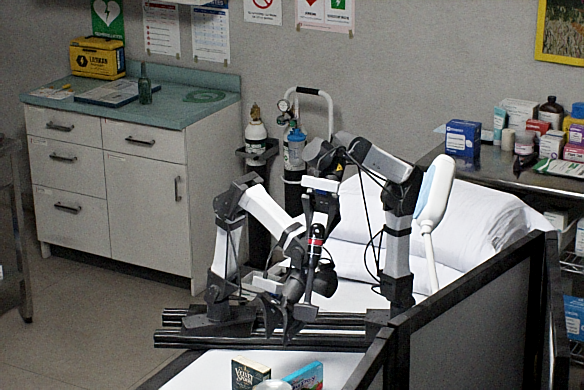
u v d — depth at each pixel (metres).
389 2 5.013
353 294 3.558
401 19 5.011
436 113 5.075
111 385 4.776
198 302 5.448
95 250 5.699
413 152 5.195
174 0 5.189
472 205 3.574
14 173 5.018
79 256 5.860
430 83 5.042
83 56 5.773
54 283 5.659
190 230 5.376
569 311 4.593
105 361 4.957
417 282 3.516
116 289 5.587
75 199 5.653
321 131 5.399
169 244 5.447
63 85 5.640
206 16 5.507
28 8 6.043
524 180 4.399
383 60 5.119
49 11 5.979
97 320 5.300
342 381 3.090
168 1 5.207
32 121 5.625
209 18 5.502
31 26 6.073
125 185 5.462
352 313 3.362
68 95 5.531
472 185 3.744
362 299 3.526
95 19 5.842
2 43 6.215
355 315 3.354
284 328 3.007
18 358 4.993
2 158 4.941
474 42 4.880
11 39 6.173
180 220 5.365
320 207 2.943
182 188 5.296
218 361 3.198
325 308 3.476
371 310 3.364
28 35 6.104
